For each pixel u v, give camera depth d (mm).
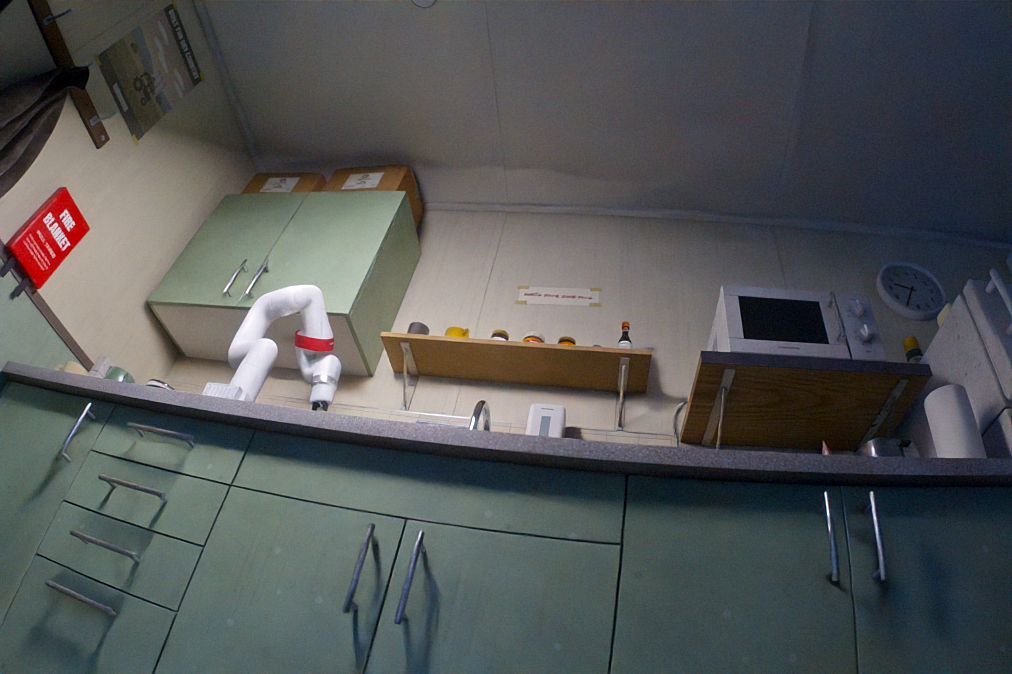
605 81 2116
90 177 1717
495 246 2468
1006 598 763
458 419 1896
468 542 1021
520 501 1066
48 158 1529
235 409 1234
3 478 1198
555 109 2247
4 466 1224
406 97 2325
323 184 2527
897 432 1588
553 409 1768
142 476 1178
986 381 1126
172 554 1044
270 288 1964
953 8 1540
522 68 2143
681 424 1792
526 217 2587
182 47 2065
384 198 2248
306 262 2036
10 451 1256
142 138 1938
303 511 1094
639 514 1018
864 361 1382
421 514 1069
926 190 2091
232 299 1951
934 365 1394
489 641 894
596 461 1070
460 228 2585
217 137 2382
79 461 1219
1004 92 1680
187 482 1160
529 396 1936
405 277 2325
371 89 2322
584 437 1797
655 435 1769
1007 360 1050
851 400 1456
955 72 1703
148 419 1289
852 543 909
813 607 848
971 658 714
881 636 786
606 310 2157
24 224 1460
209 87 2277
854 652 780
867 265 2162
